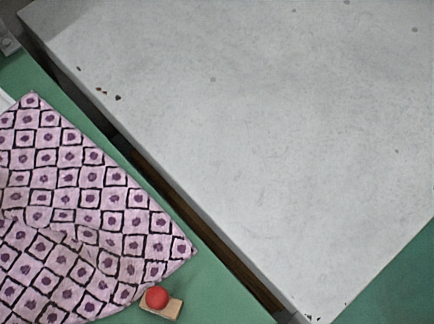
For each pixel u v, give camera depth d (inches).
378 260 27.01
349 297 26.19
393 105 31.03
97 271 26.39
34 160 29.15
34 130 29.96
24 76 31.79
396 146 29.85
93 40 32.98
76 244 27.10
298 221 27.89
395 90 31.48
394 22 33.71
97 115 52.01
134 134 30.11
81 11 33.98
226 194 28.54
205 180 28.89
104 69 32.03
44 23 33.54
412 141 30.00
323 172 29.13
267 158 29.49
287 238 27.49
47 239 27.23
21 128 30.02
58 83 39.81
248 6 34.22
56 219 26.75
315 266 26.86
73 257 26.83
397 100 31.18
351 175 29.06
